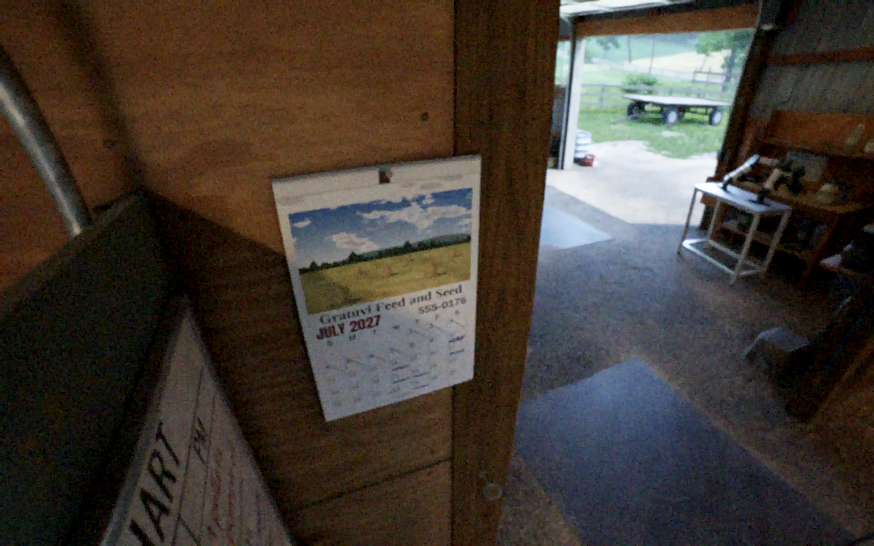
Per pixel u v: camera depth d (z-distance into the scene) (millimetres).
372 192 433
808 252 3542
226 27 314
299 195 402
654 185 6710
